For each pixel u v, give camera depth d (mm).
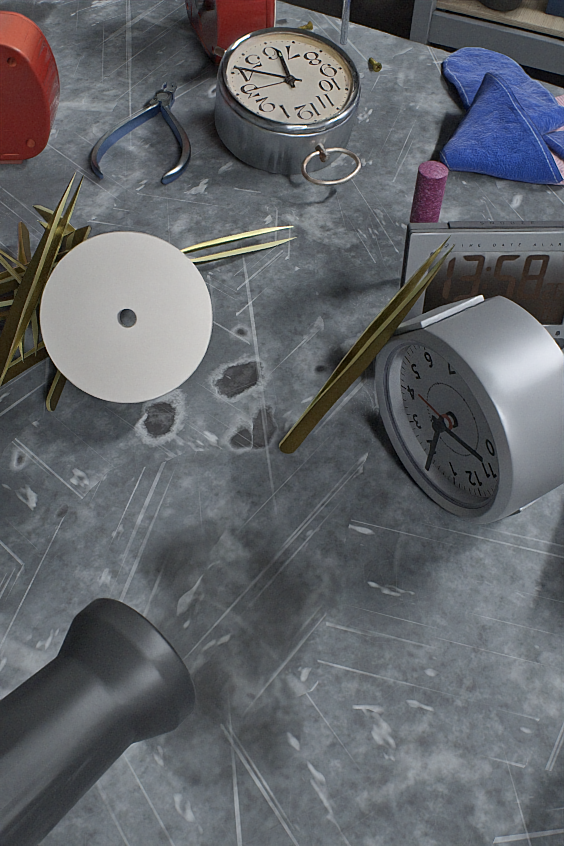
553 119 598
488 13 1945
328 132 557
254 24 630
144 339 412
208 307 413
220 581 386
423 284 364
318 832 319
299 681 357
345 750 339
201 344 416
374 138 616
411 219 480
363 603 380
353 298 507
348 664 362
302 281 515
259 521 406
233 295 506
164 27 718
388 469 427
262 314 496
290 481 422
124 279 406
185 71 671
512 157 574
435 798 327
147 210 556
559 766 336
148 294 409
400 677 359
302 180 581
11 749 192
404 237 544
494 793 329
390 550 398
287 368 470
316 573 389
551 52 1912
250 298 505
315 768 334
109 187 571
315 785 330
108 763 208
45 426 440
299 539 401
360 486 421
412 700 352
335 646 367
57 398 441
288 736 342
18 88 536
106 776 330
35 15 727
